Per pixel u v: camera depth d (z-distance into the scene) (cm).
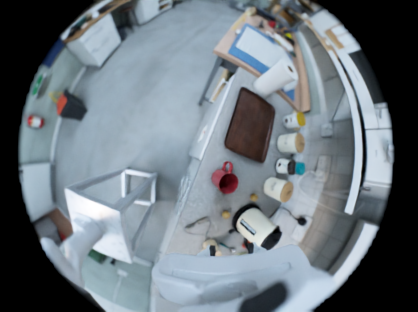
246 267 8.3
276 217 57.5
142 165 122.5
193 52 131.5
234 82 49.1
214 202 48.0
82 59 57.5
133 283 62.4
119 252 33.2
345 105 26.0
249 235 37.6
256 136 51.6
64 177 84.1
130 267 89.0
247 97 50.3
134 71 113.2
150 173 115.3
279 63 31.1
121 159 115.6
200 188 46.4
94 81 95.5
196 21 128.5
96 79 96.2
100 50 66.4
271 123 53.4
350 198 7.9
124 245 34.4
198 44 132.6
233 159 49.5
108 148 110.6
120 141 114.8
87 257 48.8
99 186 106.7
